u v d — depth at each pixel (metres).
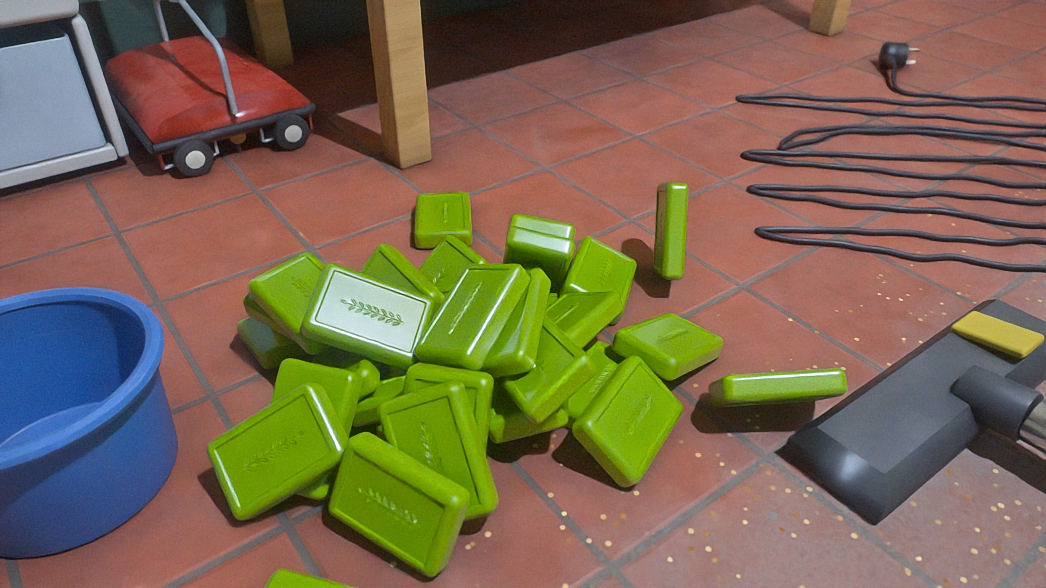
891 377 0.557
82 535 0.473
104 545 0.480
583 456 0.539
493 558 0.472
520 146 0.949
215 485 0.518
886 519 0.496
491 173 0.890
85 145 0.866
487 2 1.428
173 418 0.570
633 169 0.898
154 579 0.460
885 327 0.657
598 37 1.295
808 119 1.016
